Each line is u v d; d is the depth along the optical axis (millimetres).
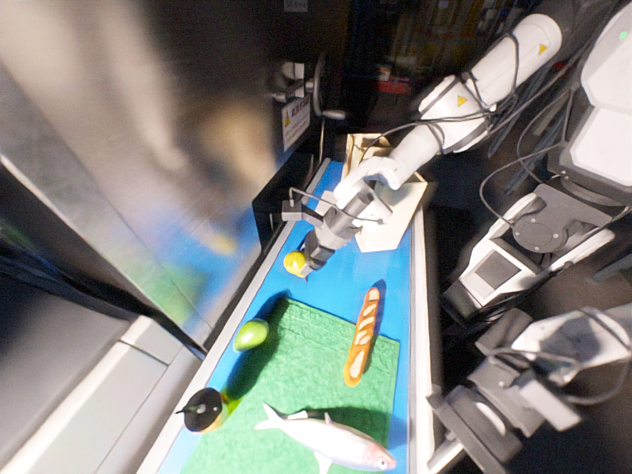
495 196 2378
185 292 385
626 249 1906
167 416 431
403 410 429
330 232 482
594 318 305
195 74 296
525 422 292
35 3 156
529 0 7955
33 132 171
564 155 419
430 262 1700
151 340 344
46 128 177
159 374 380
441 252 1777
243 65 383
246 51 381
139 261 285
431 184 2482
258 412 414
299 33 552
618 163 358
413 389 457
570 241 487
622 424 1059
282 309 556
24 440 232
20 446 230
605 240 460
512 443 293
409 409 437
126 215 255
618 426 1053
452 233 1939
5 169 168
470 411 321
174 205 317
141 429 371
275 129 557
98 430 294
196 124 318
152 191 279
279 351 488
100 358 291
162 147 277
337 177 1008
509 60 395
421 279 578
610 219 407
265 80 459
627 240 1988
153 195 281
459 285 742
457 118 416
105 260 253
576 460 964
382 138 729
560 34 372
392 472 370
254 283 612
